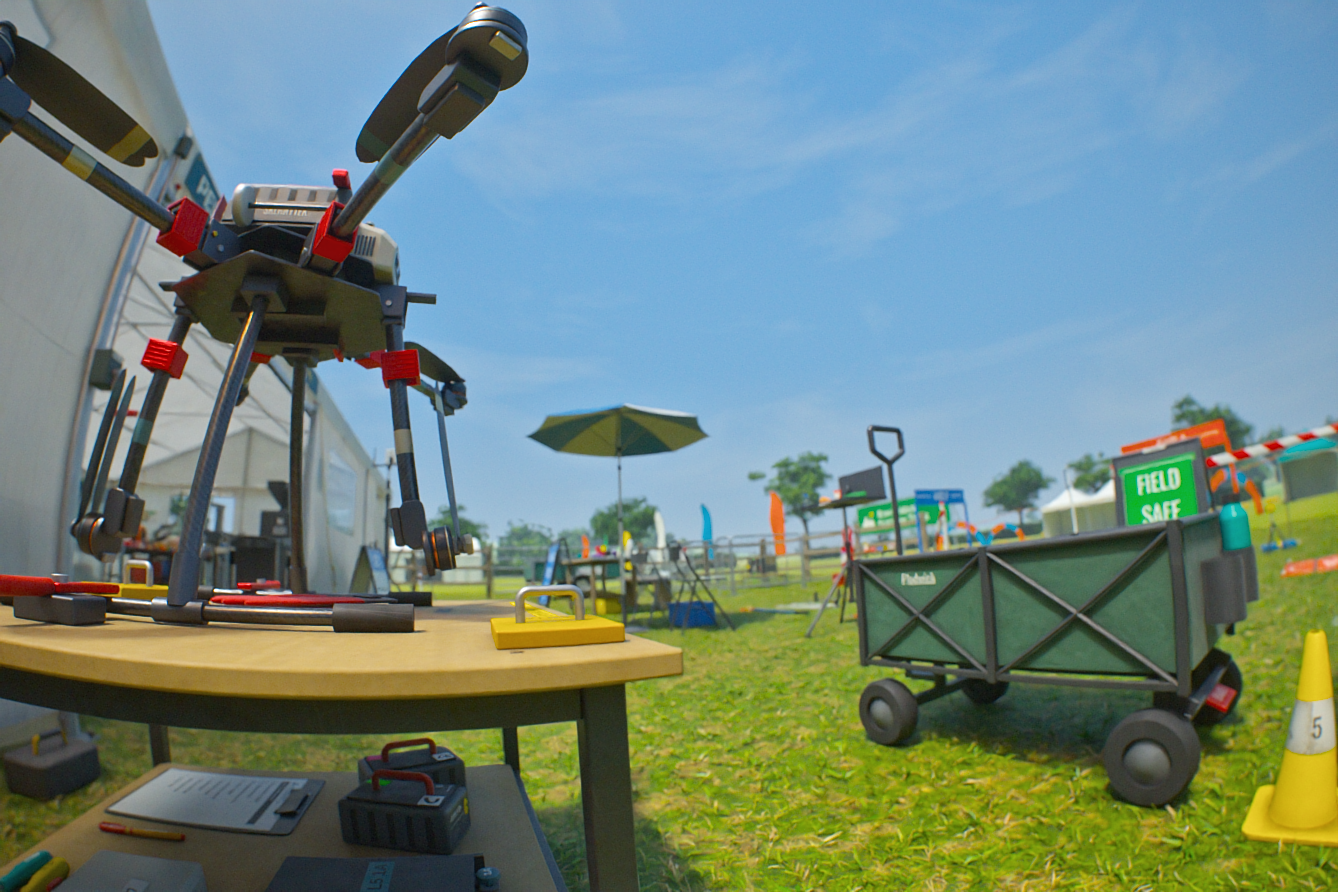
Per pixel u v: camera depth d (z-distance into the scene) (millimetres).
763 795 1046
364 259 592
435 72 365
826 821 884
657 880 724
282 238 515
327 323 635
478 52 316
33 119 204
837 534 11346
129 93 926
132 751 877
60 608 231
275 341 625
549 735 1568
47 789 510
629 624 5046
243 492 8127
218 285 497
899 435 1710
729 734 1520
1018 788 845
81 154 267
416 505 613
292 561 694
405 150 382
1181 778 557
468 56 317
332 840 524
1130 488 2073
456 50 310
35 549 819
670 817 968
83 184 860
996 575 1025
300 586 696
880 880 649
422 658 285
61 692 179
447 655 300
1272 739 594
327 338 667
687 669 2651
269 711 240
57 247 816
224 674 210
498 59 325
